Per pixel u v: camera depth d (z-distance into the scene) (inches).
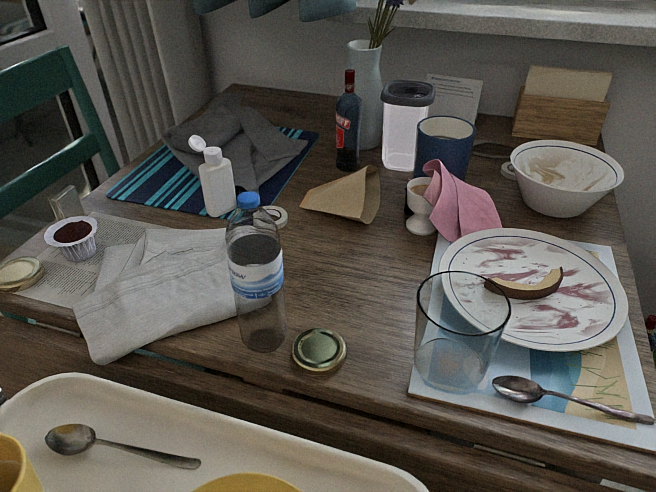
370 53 29.95
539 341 19.60
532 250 24.33
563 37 30.32
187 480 16.40
